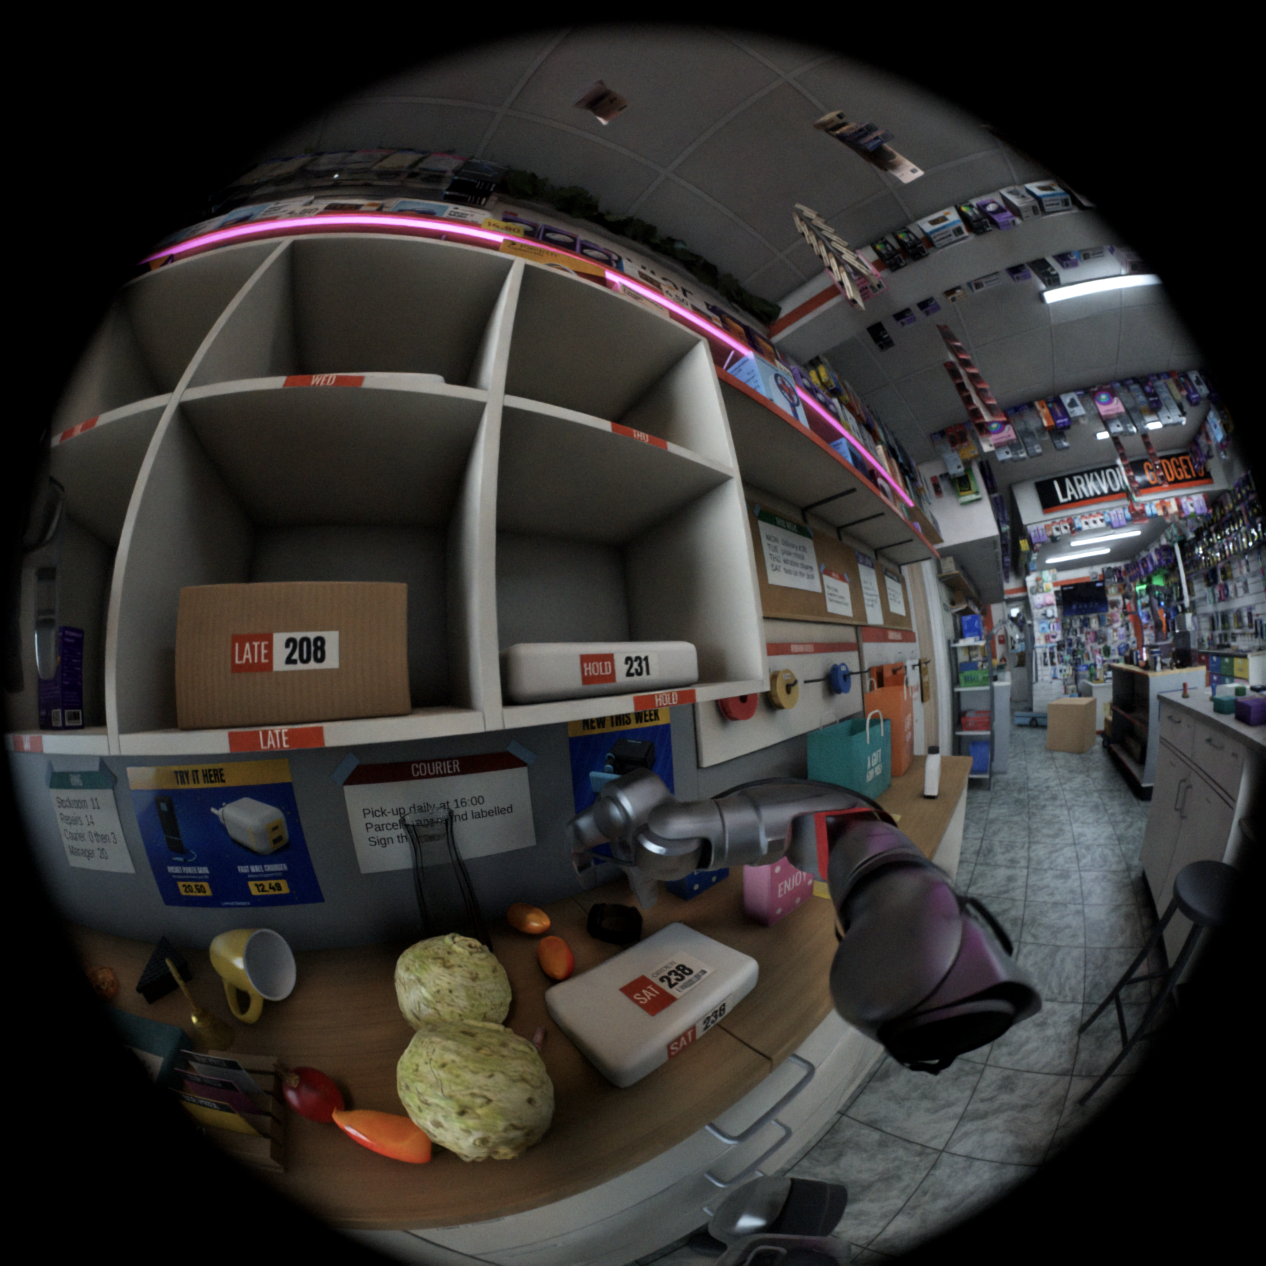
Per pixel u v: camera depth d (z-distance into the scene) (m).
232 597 0.150
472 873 0.438
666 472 0.397
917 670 1.480
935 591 2.405
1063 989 0.356
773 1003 0.259
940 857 0.876
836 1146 0.300
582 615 0.579
